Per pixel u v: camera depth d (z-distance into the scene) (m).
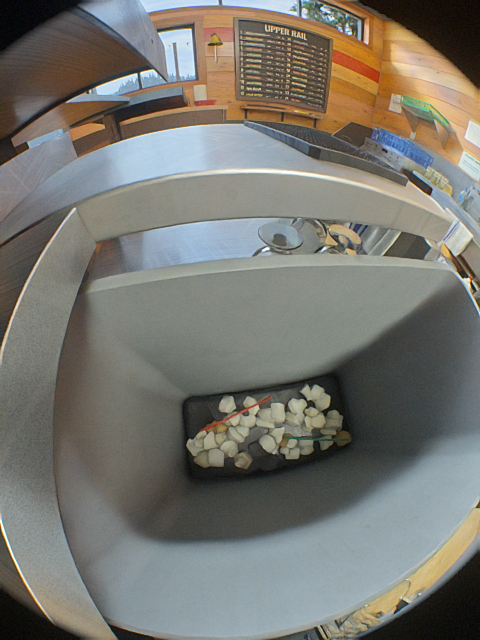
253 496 0.274
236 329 0.207
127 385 0.242
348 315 0.212
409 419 0.233
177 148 0.142
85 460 0.120
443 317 0.175
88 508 0.092
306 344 0.275
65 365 0.133
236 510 0.225
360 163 0.117
